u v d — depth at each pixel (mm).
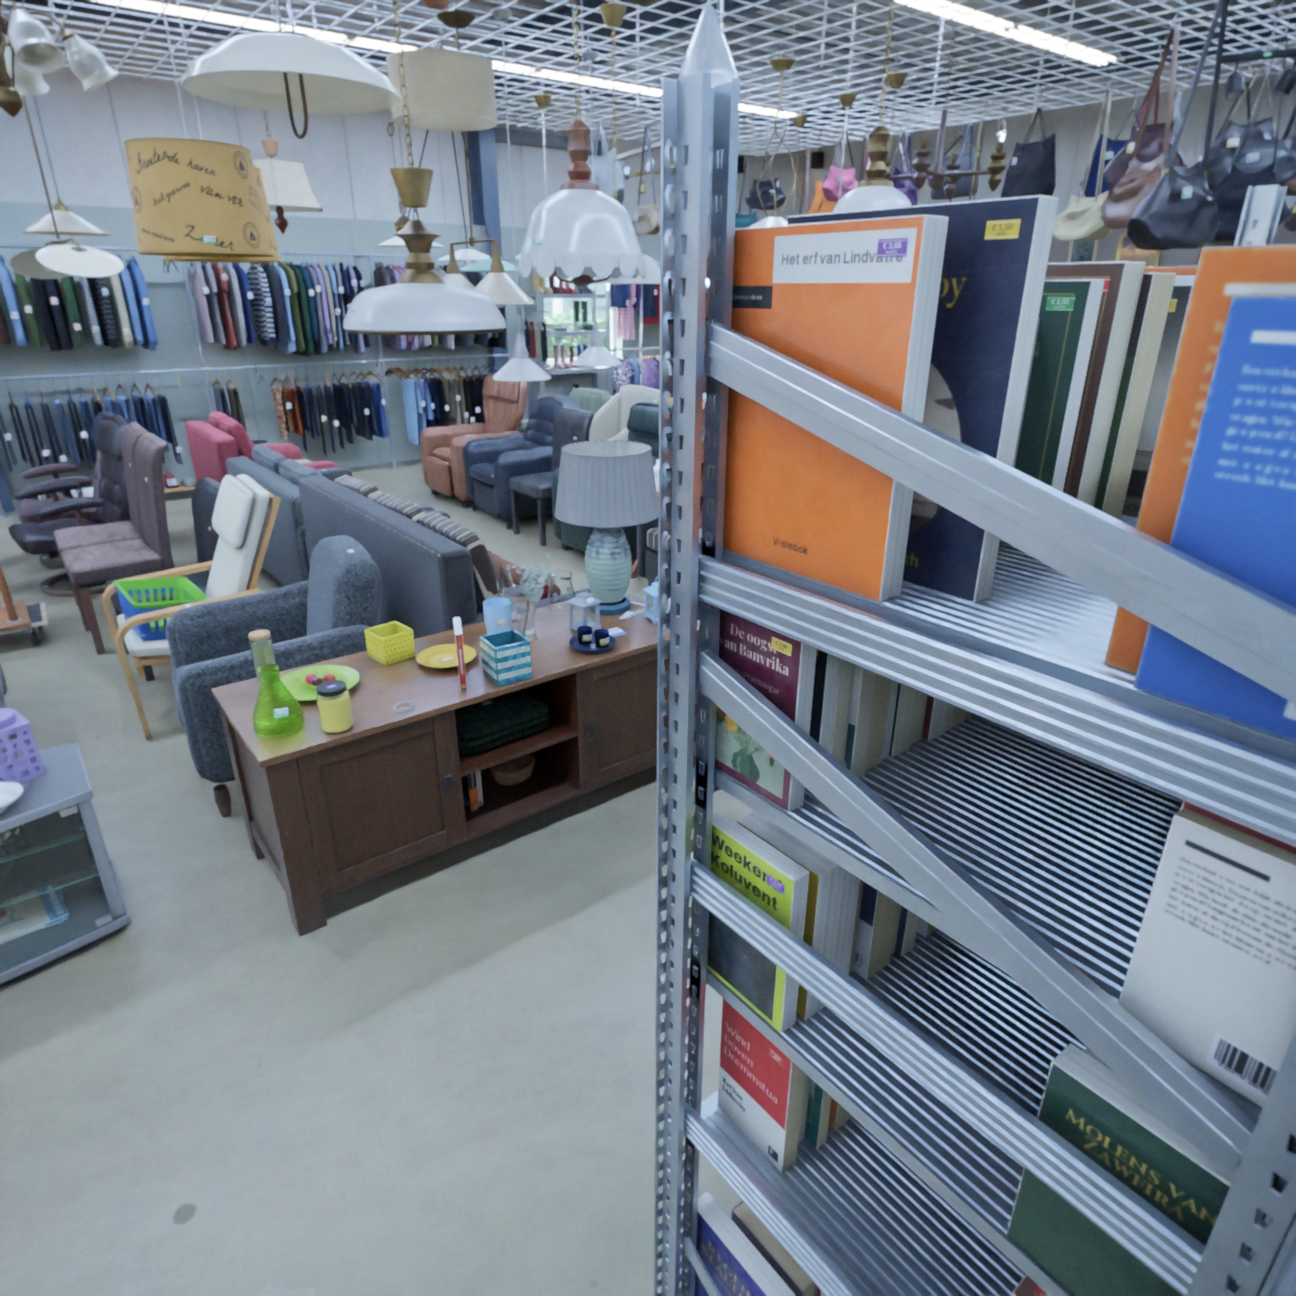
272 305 7864
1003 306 613
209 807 3190
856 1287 920
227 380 8250
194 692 2882
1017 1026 966
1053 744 565
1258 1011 531
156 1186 1845
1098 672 566
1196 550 496
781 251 686
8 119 6826
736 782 905
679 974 1012
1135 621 556
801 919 901
